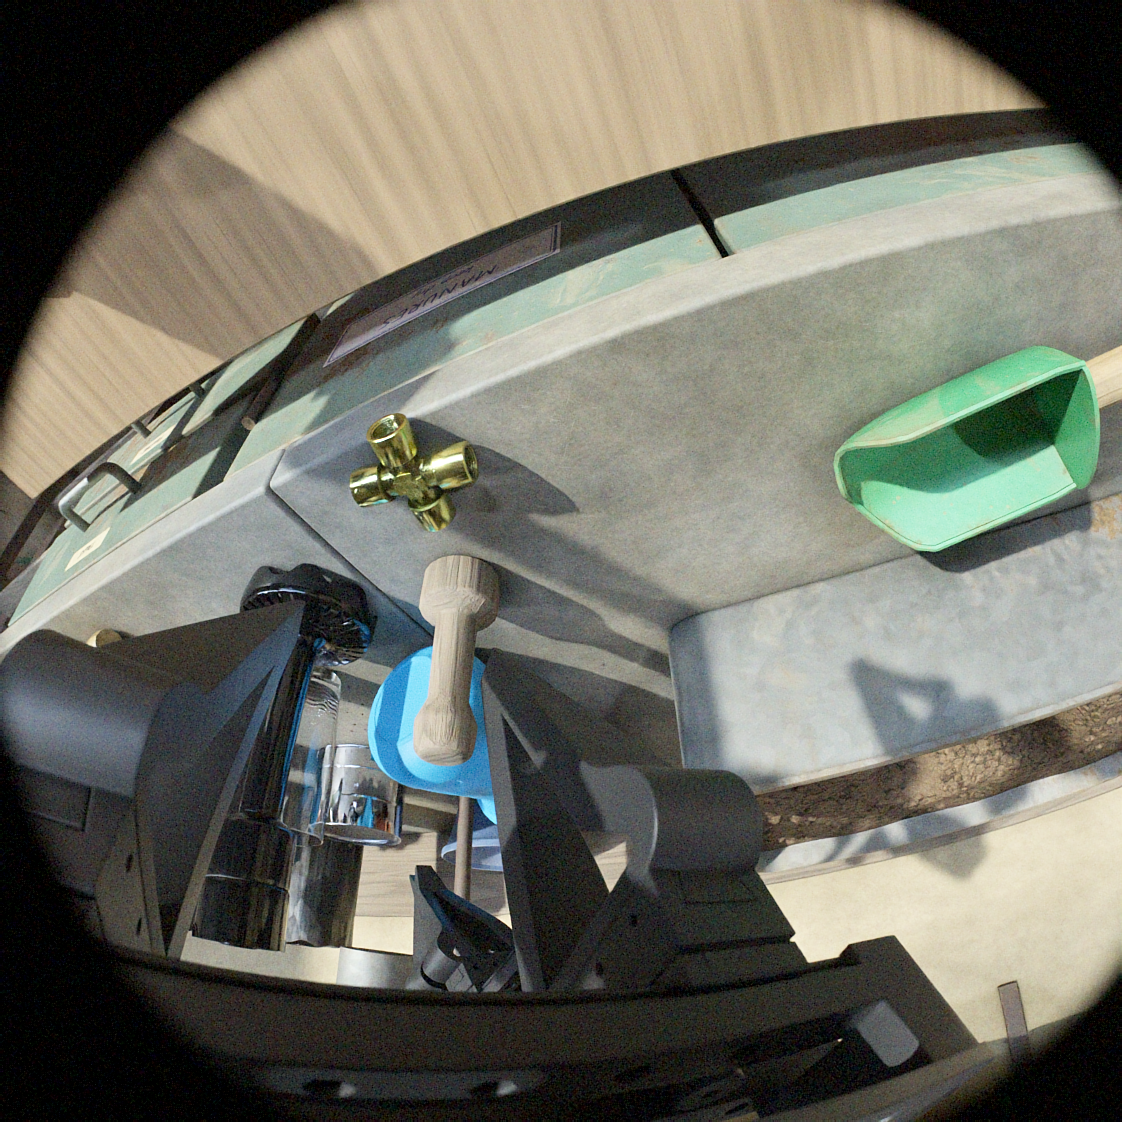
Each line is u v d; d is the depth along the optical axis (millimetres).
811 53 207
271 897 249
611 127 238
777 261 230
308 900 593
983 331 241
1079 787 503
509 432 280
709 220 309
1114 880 515
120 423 336
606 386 263
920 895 611
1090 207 185
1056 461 262
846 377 263
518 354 261
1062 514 342
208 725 66
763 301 231
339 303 500
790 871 666
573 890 99
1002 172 230
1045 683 289
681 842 72
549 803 111
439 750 281
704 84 222
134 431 966
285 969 839
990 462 281
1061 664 291
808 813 486
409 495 281
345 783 550
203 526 311
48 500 1062
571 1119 54
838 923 631
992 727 285
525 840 102
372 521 321
